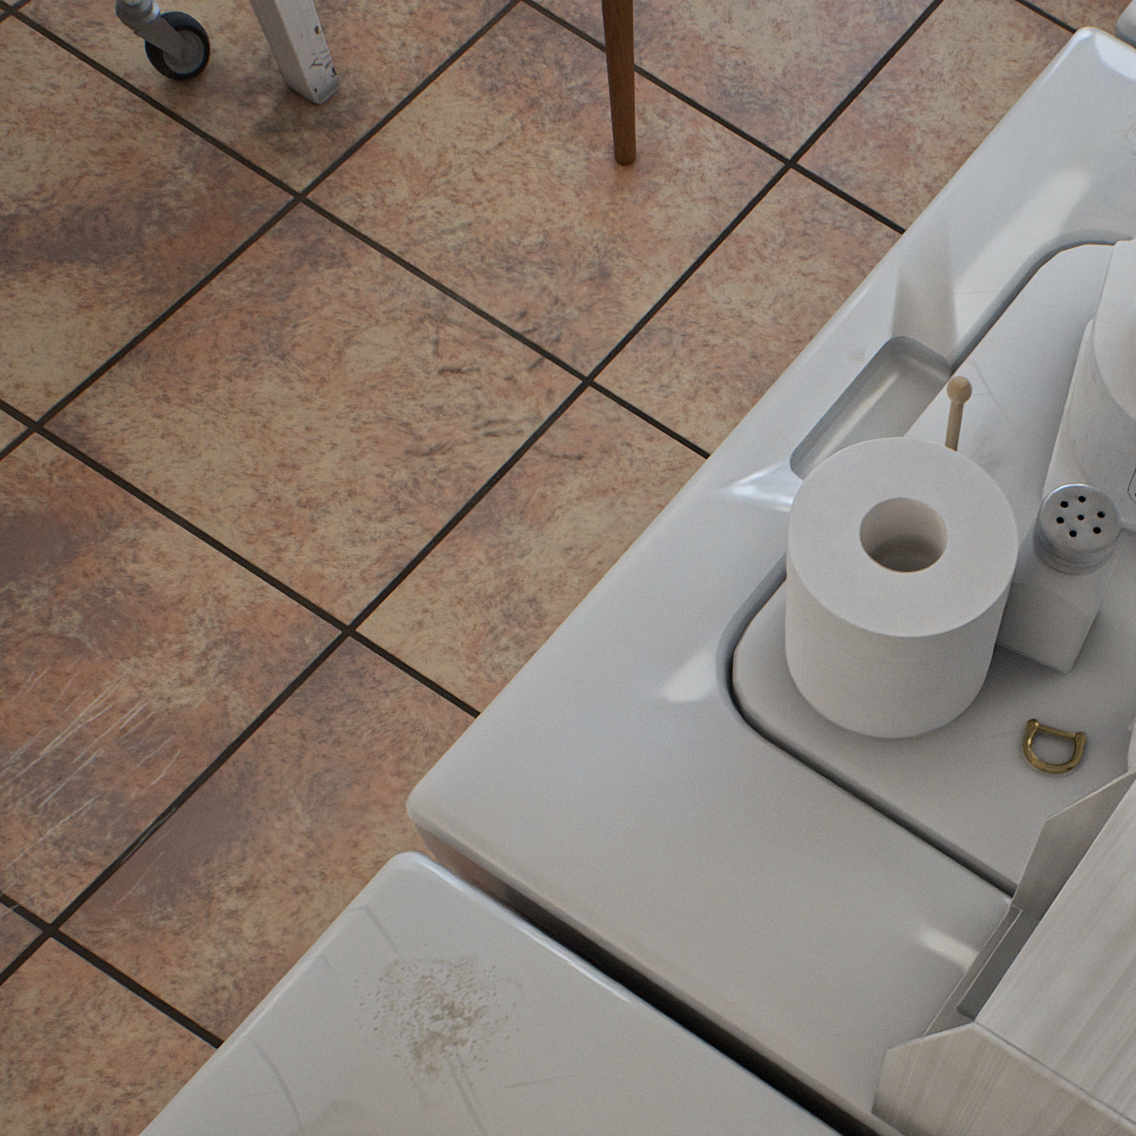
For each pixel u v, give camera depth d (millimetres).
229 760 1712
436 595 1811
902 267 886
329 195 2005
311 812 1698
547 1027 705
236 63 2066
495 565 1833
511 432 1903
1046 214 910
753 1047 720
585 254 2012
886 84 2166
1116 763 781
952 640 695
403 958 711
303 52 1987
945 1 2231
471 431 1898
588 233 2024
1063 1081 514
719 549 807
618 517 1873
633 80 1969
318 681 1757
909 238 895
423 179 2029
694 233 2041
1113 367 777
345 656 1771
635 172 2068
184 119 2026
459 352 1938
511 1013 706
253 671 1754
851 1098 708
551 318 1970
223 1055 689
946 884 749
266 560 1807
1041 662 799
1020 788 771
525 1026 704
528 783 748
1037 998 525
